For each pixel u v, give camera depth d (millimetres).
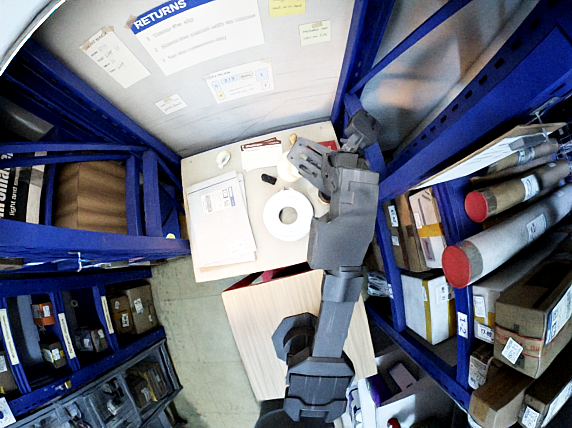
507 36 328
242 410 1358
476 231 402
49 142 264
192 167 826
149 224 618
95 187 545
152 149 665
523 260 316
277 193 712
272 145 804
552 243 277
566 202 276
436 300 622
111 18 260
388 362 872
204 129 821
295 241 740
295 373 258
